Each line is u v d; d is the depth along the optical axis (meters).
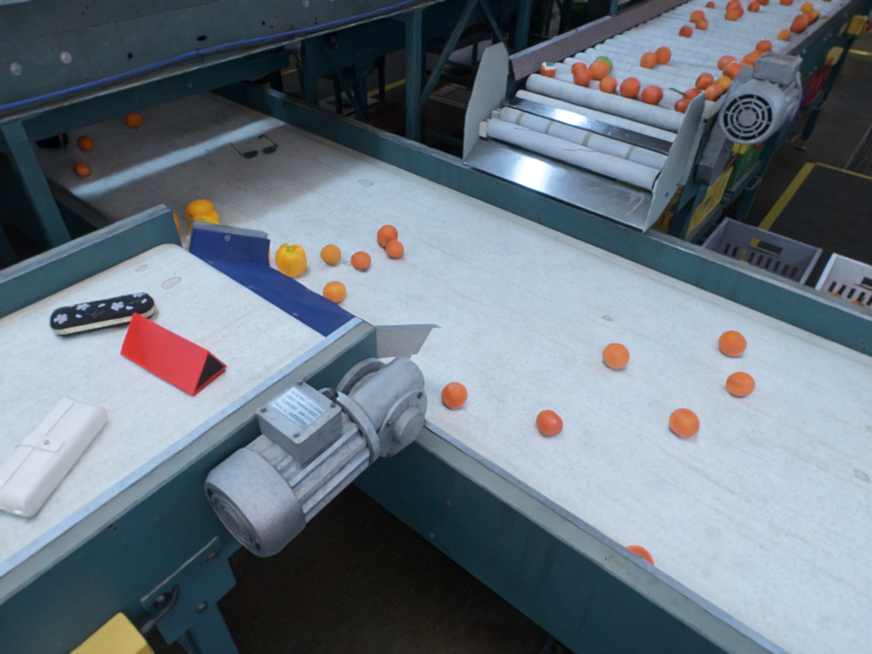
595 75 1.889
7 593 0.618
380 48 2.783
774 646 0.833
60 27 1.230
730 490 1.135
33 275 1.049
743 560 1.028
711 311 1.548
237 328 1.030
